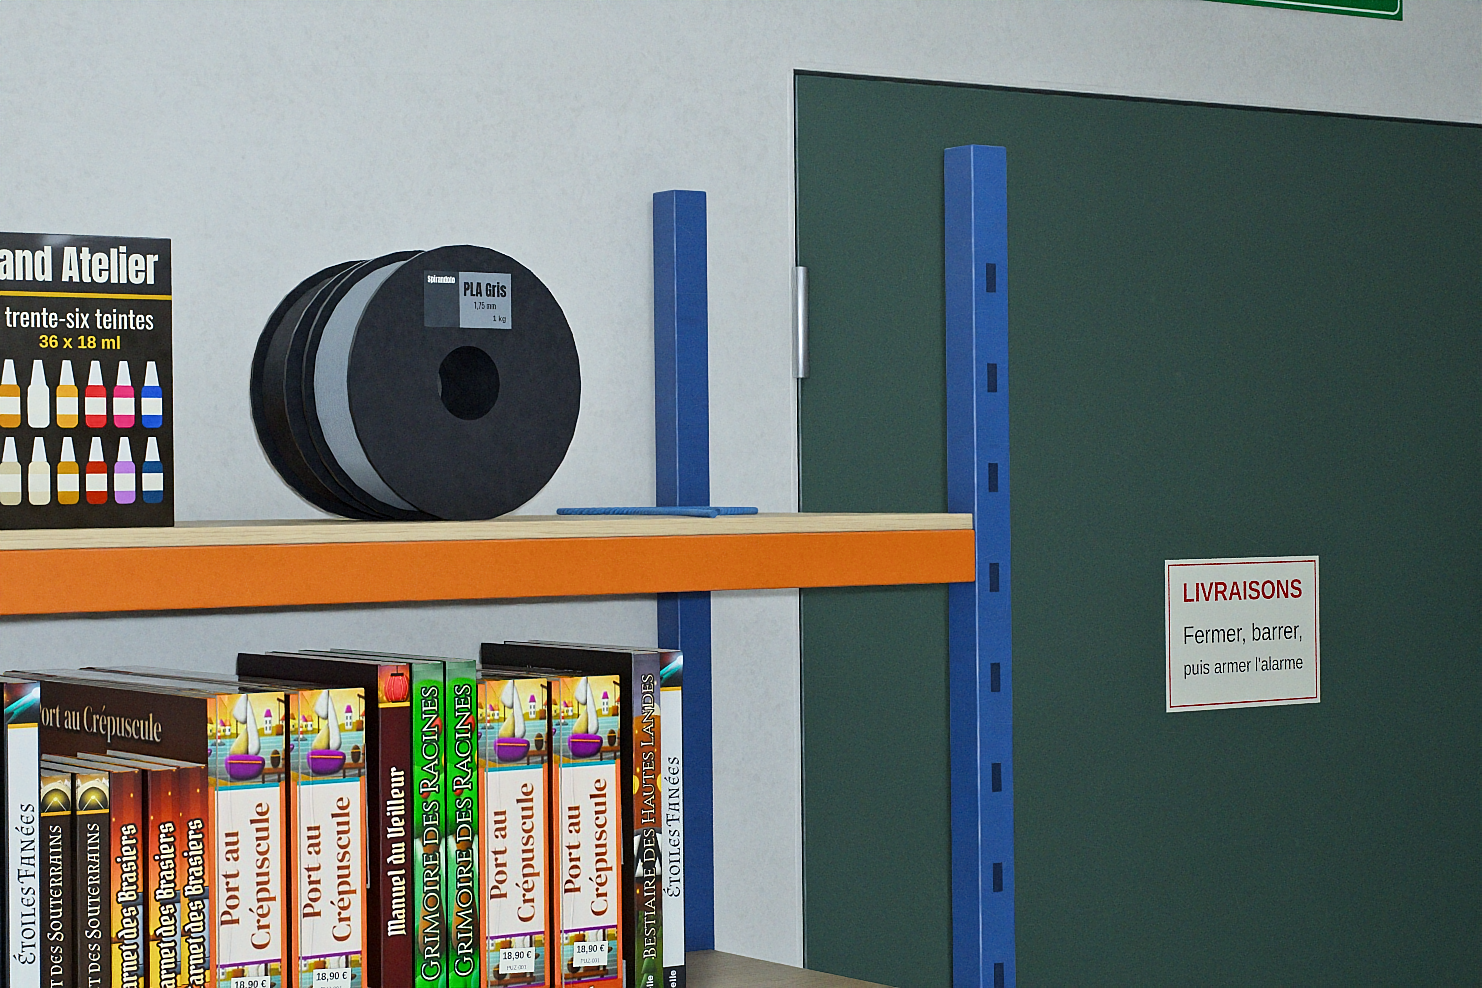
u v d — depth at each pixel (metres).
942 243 2.956
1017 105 3.009
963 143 2.971
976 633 2.394
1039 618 3.021
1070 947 3.040
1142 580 3.096
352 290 2.282
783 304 2.849
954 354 2.412
